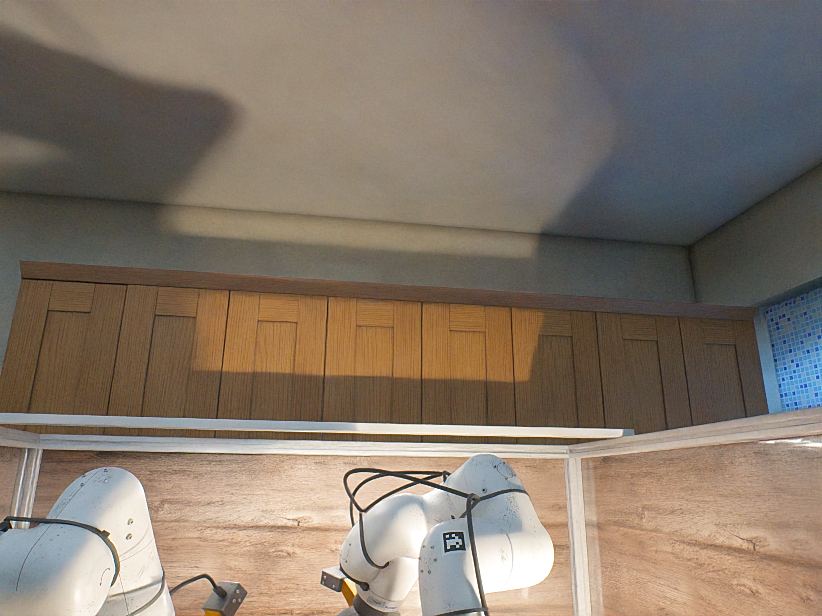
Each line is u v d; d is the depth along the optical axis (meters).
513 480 0.714
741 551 0.842
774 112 1.581
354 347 1.795
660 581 1.033
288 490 1.276
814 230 1.847
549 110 1.588
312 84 1.492
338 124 1.658
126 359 1.671
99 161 1.855
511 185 1.989
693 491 0.958
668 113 1.594
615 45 1.348
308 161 1.850
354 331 1.809
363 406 1.754
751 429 0.807
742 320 2.066
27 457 1.190
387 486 1.313
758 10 1.240
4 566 0.459
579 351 1.919
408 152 1.796
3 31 1.313
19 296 1.670
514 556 0.632
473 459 0.738
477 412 1.808
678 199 2.073
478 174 1.920
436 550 0.605
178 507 1.231
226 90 1.516
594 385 1.893
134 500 0.560
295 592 1.220
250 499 1.258
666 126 1.652
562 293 2.315
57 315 1.680
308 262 2.173
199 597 1.188
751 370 2.009
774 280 2.002
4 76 1.462
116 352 1.673
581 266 2.366
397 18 1.277
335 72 1.447
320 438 1.773
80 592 0.465
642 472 1.112
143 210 2.123
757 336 2.130
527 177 1.936
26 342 1.637
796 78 1.447
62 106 1.581
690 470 0.969
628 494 1.156
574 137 1.710
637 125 1.649
